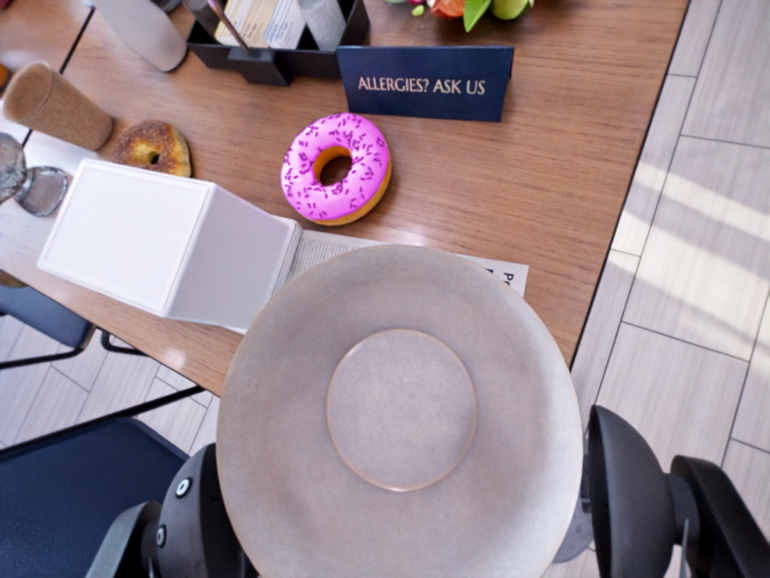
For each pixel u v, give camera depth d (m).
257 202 0.328
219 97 0.372
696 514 0.064
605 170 0.246
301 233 0.307
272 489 0.095
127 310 0.346
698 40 0.954
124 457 0.429
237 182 0.340
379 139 0.267
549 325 0.236
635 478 0.062
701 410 0.788
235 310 0.259
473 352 0.122
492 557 0.081
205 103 0.376
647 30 0.258
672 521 0.062
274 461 0.102
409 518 0.104
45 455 0.397
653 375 0.827
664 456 0.790
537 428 0.095
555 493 0.079
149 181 0.232
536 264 0.246
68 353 0.780
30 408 1.378
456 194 0.274
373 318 0.132
